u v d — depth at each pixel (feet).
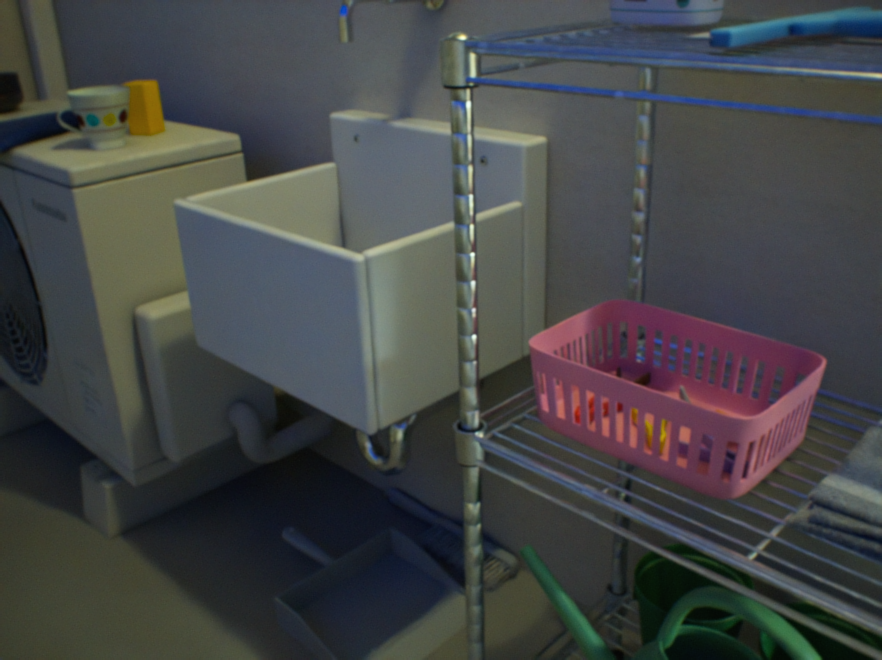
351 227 4.235
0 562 4.567
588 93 1.901
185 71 5.171
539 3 3.224
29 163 4.145
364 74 4.042
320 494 5.054
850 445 2.892
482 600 2.868
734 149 2.858
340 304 2.982
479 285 3.324
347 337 3.015
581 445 3.798
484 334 3.426
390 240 4.052
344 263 2.890
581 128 3.269
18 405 5.821
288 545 4.624
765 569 1.966
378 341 3.016
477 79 2.118
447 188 3.672
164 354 4.223
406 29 3.756
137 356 4.321
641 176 2.902
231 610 4.173
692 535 2.090
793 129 2.696
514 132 3.509
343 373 3.105
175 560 4.540
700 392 2.685
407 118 3.867
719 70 1.663
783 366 2.465
